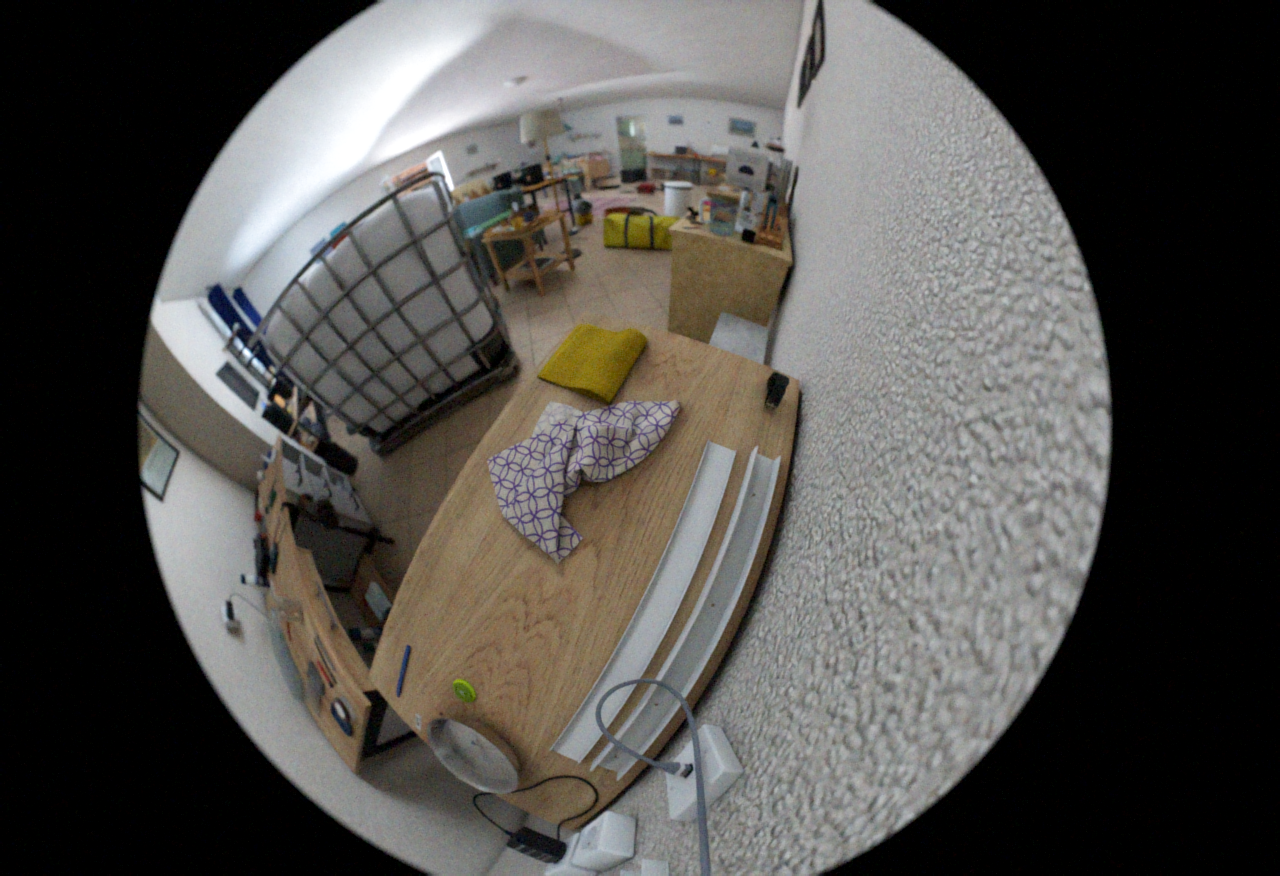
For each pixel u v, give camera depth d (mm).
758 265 741
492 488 338
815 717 57
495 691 190
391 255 568
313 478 662
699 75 1263
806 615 144
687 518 302
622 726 168
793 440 366
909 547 77
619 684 185
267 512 307
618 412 383
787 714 78
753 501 303
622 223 2005
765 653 160
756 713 104
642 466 342
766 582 248
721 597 249
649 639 232
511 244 1937
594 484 334
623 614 251
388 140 989
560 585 271
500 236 1459
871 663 54
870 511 131
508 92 1352
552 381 419
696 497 314
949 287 61
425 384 1138
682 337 456
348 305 581
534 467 348
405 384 1047
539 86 1445
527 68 808
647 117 3361
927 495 77
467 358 1185
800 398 391
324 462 1019
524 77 1016
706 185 4413
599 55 785
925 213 61
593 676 210
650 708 182
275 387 836
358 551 814
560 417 382
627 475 337
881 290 163
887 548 96
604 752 138
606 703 188
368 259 519
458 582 269
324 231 1486
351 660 193
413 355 971
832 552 157
